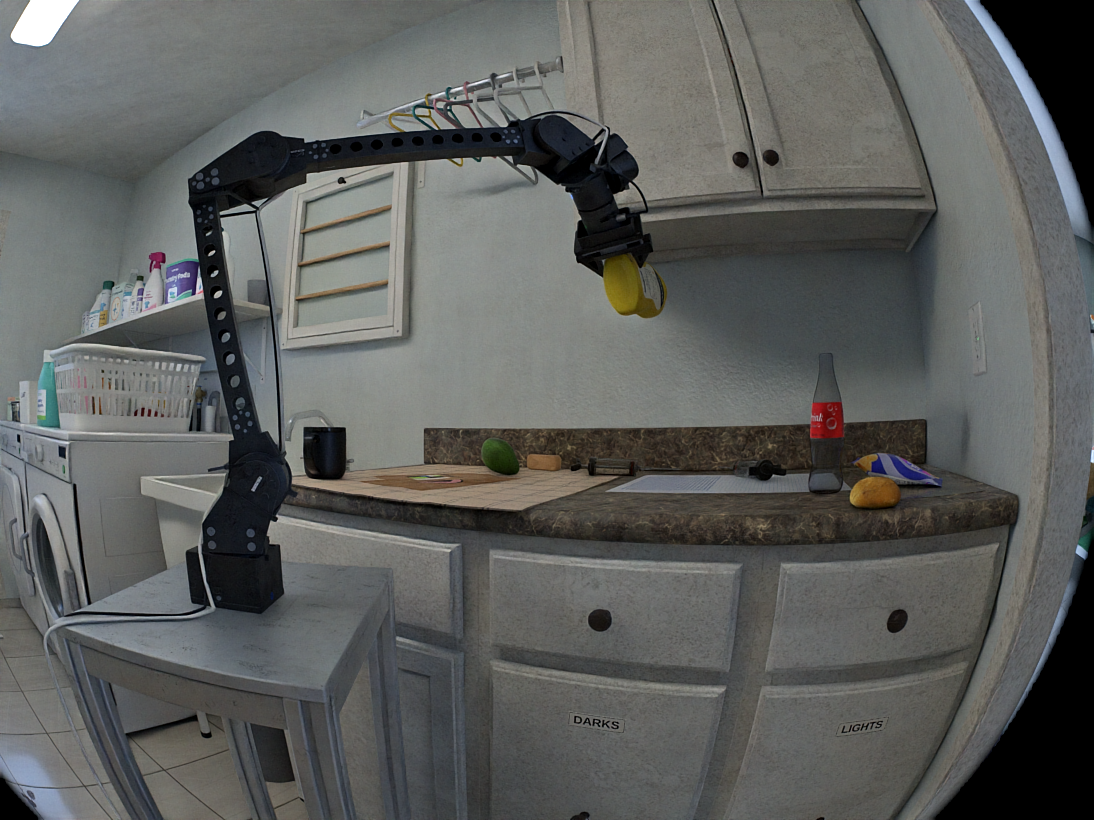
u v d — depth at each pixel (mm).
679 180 972
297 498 961
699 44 955
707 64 944
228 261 1747
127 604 515
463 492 917
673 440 1255
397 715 777
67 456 1193
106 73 1612
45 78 1428
